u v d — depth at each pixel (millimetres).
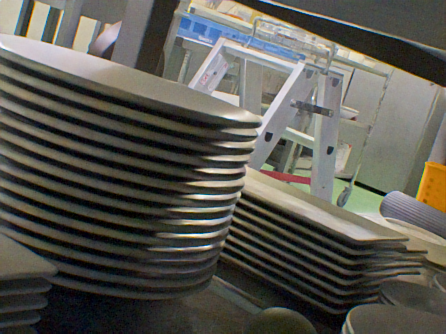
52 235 587
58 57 781
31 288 445
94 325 623
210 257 694
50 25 3535
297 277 858
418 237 1331
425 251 1115
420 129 5915
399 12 717
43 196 585
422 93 5924
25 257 462
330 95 2588
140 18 880
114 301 687
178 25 3054
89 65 802
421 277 1183
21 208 589
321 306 812
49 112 599
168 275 682
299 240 830
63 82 588
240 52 2700
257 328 606
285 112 2475
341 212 950
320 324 808
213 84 2772
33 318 455
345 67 6315
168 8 891
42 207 625
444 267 1282
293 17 1129
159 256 616
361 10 738
